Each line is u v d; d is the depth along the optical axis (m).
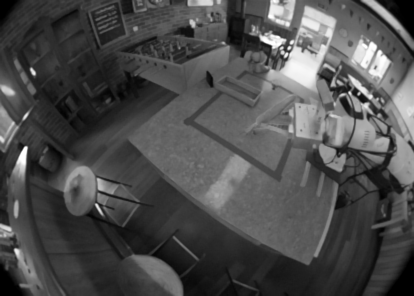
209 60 1.155
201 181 0.573
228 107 0.813
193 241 1.078
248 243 1.045
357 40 1.214
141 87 2.349
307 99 0.898
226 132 0.710
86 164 1.497
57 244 0.325
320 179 0.528
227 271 0.837
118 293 0.382
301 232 0.417
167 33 2.244
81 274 0.305
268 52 2.314
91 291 0.246
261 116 0.349
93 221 0.924
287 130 0.301
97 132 1.806
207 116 0.773
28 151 0.374
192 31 2.288
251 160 0.621
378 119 0.210
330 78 2.677
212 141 0.681
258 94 0.862
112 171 1.458
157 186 1.378
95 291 0.268
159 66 1.089
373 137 0.158
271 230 0.444
